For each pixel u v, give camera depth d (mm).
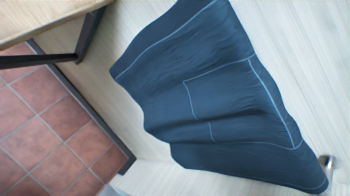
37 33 322
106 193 1160
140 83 441
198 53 277
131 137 1005
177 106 383
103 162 1184
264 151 318
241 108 274
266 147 312
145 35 320
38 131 1020
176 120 398
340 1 219
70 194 1052
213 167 439
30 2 311
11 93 984
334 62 259
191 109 351
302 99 318
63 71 1013
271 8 265
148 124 486
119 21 481
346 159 337
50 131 1052
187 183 685
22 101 1005
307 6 240
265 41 297
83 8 362
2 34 282
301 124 348
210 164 440
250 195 484
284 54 292
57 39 794
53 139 1053
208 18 232
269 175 331
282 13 261
